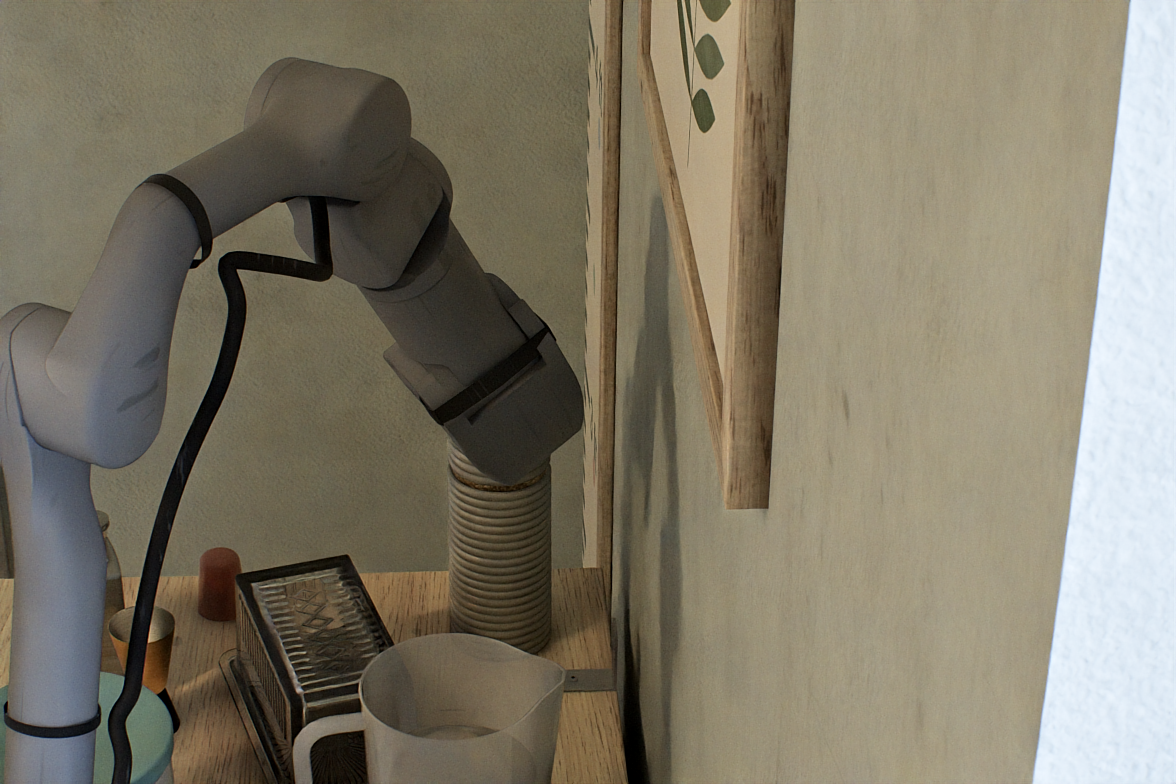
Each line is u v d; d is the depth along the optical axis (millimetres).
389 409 2201
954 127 633
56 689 1182
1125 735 554
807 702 915
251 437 2205
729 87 1014
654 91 1338
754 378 986
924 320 680
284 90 1282
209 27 2011
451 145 2080
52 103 2033
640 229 1632
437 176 1359
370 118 1276
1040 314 546
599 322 1877
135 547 2253
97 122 2045
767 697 1030
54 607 1170
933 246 665
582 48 2045
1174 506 524
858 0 772
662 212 1470
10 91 2025
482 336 1434
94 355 1124
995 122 586
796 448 933
